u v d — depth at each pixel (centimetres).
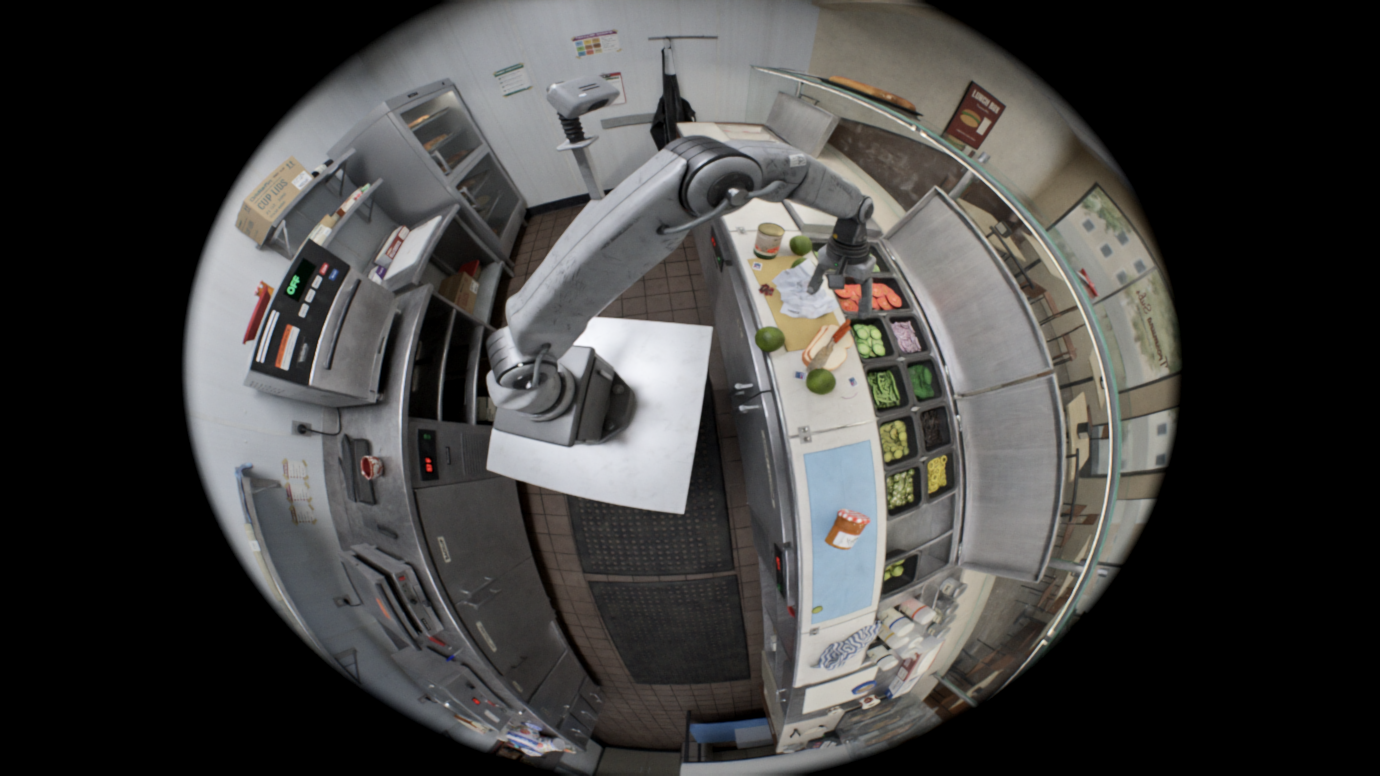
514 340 23.1
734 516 131.6
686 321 168.7
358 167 40.2
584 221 17.6
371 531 48.1
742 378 103.1
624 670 85.8
